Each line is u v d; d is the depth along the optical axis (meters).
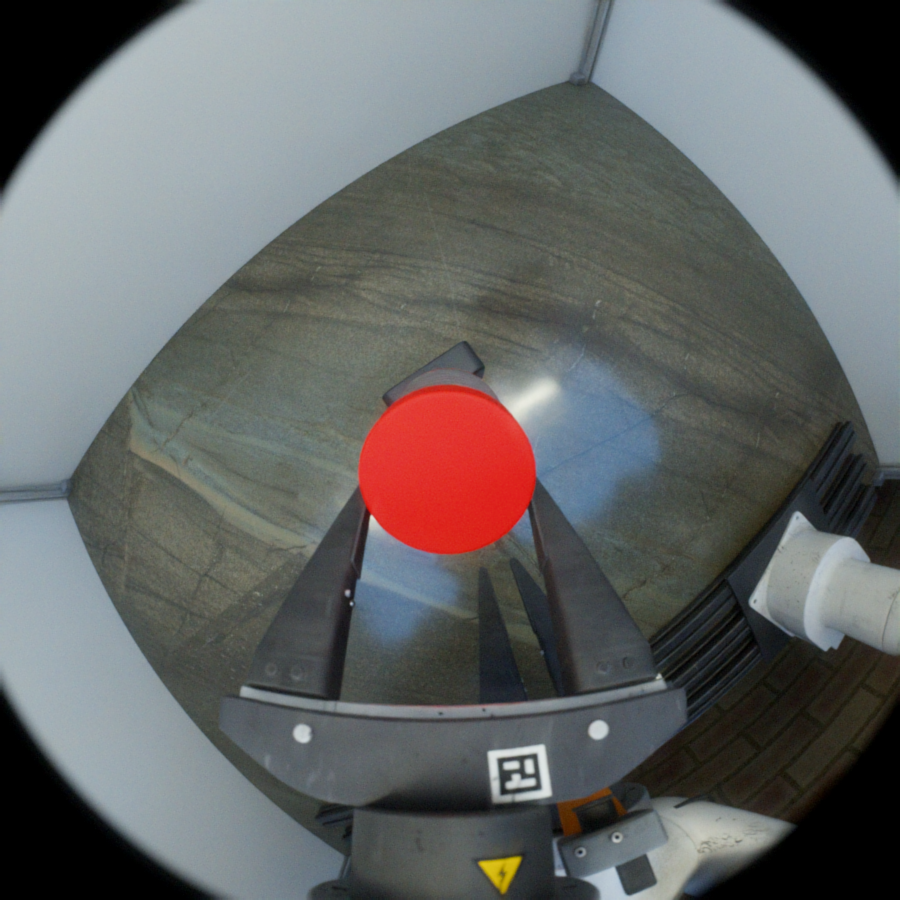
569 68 0.368
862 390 0.332
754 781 0.327
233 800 0.318
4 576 0.224
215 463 0.394
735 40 0.164
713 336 0.371
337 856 0.348
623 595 0.364
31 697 0.168
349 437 0.386
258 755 0.070
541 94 0.397
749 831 0.077
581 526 0.370
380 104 0.306
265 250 0.403
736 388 0.366
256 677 0.093
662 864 0.082
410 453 0.150
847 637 0.406
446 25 0.232
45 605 0.272
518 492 0.156
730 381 0.367
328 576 0.129
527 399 0.379
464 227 0.391
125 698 0.306
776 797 0.261
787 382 0.362
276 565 0.384
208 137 0.218
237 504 0.390
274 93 0.220
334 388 0.389
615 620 0.109
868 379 0.313
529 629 0.368
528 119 0.395
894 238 0.168
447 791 0.066
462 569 0.374
